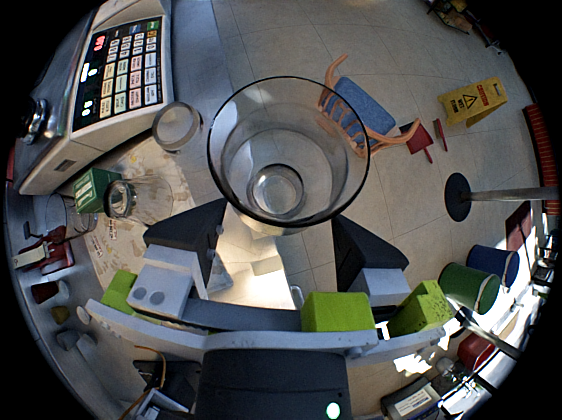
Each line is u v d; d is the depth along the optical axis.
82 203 0.196
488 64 1.269
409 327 0.068
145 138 0.271
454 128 1.224
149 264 0.070
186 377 0.272
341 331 0.051
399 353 0.065
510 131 1.290
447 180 1.219
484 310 0.757
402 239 1.209
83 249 0.266
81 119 0.170
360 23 1.165
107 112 0.187
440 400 0.852
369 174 1.188
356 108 1.090
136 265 0.273
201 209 0.105
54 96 0.138
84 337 0.252
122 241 0.271
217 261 0.280
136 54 0.204
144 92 0.213
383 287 0.073
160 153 0.272
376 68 1.178
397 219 1.204
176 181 0.274
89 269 0.268
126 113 0.203
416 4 1.195
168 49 0.242
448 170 1.223
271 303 0.286
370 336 0.050
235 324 0.062
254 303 0.285
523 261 1.350
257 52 1.134
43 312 0.203
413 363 1.255
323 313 0.056
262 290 0.285
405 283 0.075
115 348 0.272
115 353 0.272
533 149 1.350
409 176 1.203
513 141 1.295
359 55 1.170
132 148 0.270
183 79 0.271
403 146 1.197
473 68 1.244
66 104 0.153
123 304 0.061
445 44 1.218
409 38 1.191
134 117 0.211
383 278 0.077
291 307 0.288
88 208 0.205
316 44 1.152
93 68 0.170
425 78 1.203
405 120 1.196
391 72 1.185
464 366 1.151
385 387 1.248
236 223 0.281
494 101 0.728
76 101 0.163
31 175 0.156
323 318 0.055
